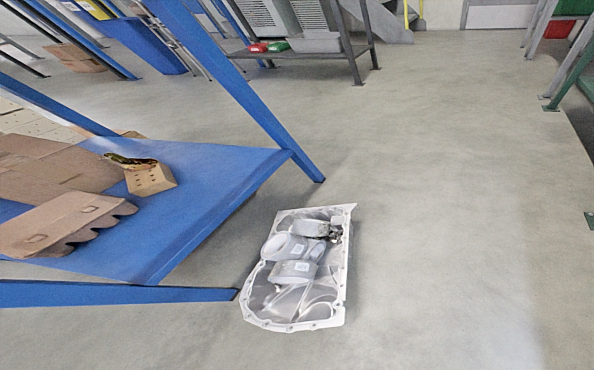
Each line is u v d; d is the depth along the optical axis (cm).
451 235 62.9
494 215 67.4
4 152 44.6
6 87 54.8
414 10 259.6
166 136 110.2
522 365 41.8
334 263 57.6
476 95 131.7
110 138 69.6
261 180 53.7
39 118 70.0
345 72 172.2
